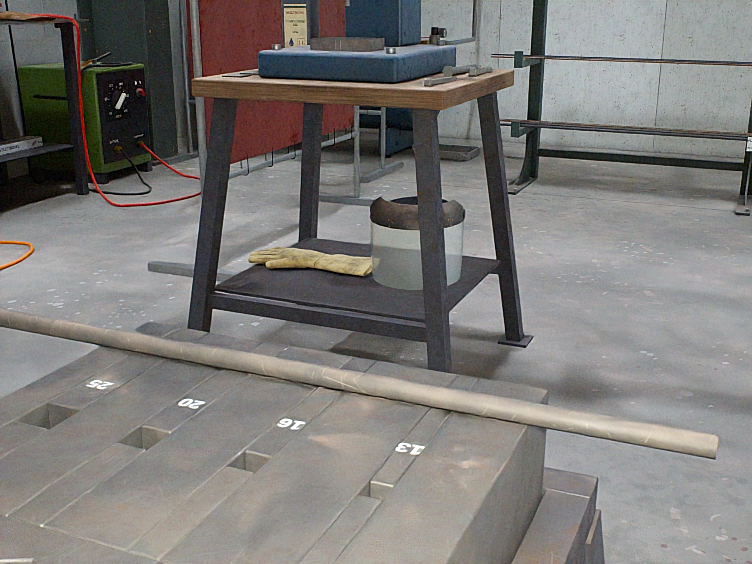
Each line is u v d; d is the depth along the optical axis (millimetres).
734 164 4249
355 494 441
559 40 5456
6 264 3170
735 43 5080
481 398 517
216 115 2059
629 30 5282
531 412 505
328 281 2243
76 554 393
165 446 486
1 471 461
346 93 1890
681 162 4341
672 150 5380
